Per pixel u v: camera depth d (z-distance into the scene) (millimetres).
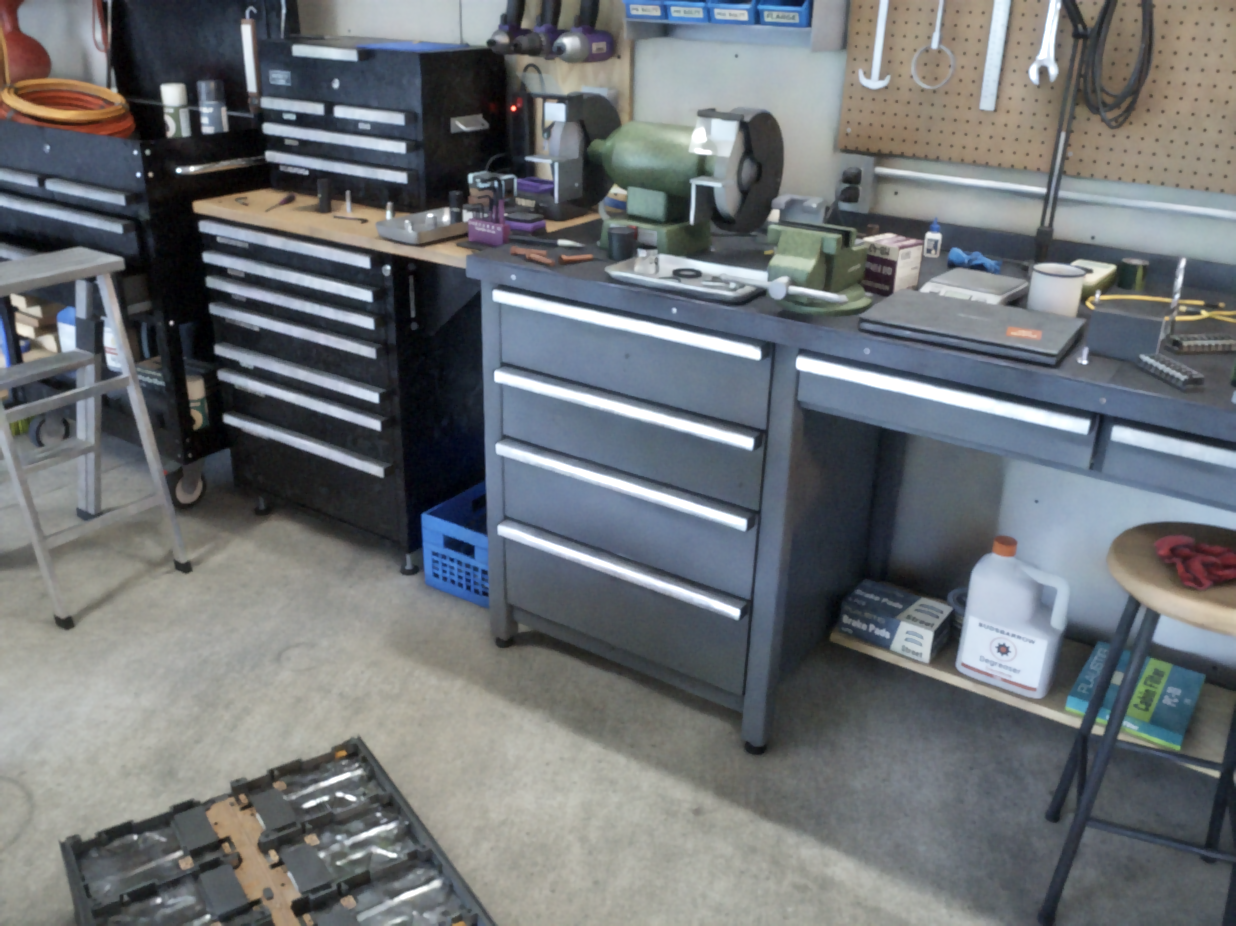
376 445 2721
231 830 1824
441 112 2648
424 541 2775
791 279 1784
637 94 2654
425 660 2521
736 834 2038
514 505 2391
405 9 2962
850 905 1888
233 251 2788
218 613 2678
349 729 2288
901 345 1741
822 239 1778
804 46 2381
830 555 2403
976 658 2244
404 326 2573
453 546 2879
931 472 2546
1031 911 1883
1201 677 2223
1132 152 2076
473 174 2599
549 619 2446
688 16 2310
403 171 2665
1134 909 1892
